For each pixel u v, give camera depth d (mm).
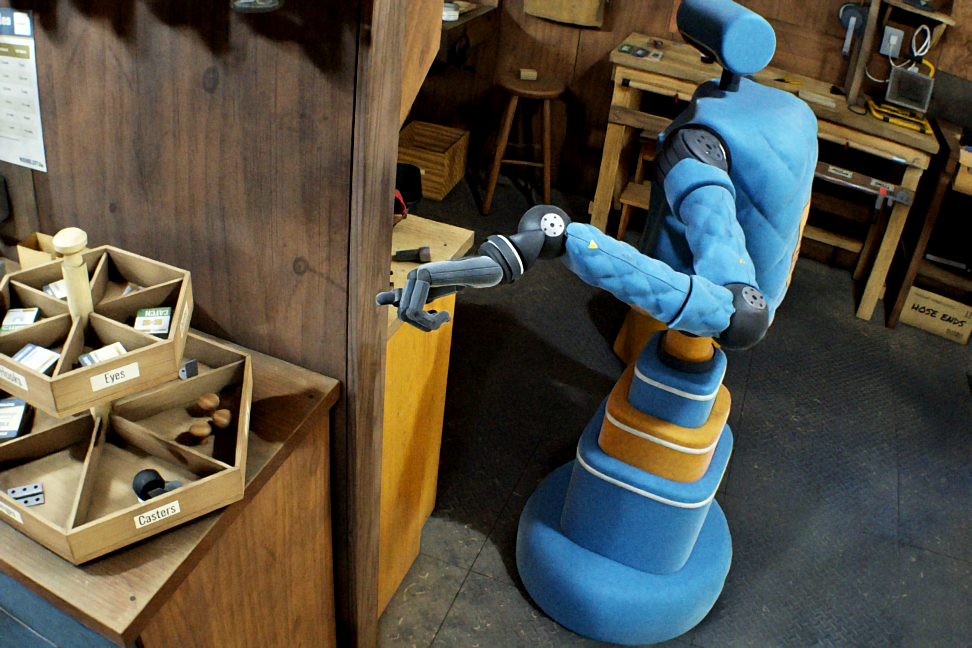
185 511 961
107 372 874
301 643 1448
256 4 902
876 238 3597
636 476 1811
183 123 1141
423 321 1018
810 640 1983
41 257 1249
